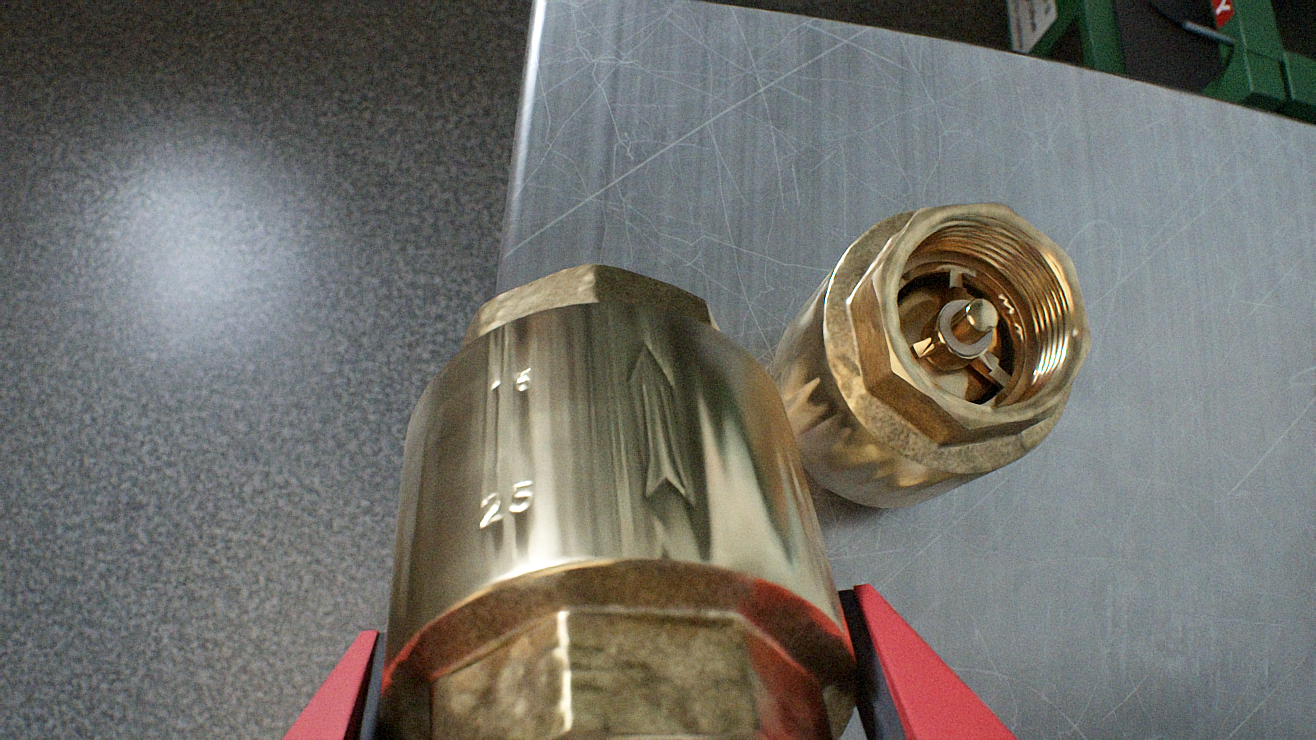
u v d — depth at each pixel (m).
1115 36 0.839
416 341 1.157
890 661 0.105
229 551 1.077
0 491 1.058
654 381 0.115
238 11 1.235
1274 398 0.255
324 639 1.066
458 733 0.093
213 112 1.198
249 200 1.175
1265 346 0.259
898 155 0.259
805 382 0.199
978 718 0.094
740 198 0.251
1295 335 0.261
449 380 0.125
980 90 0.267
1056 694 0.229
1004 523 0.238
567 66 0.255
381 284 1.168
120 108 1.186
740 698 0.090
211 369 1.123
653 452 0.106
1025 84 0.269
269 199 1.178
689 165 0.251
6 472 1.065
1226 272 0.263
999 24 1.352
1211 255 0.263
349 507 1.104
